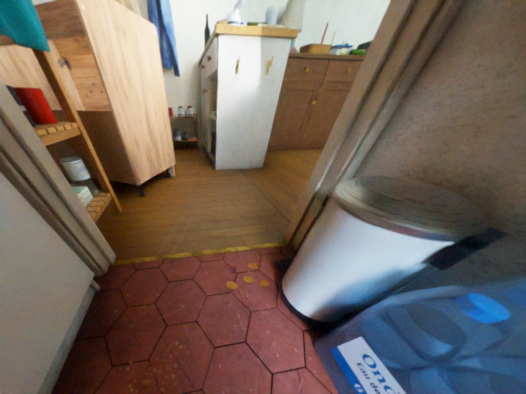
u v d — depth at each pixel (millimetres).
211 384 364
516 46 222
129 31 722
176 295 531
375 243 254
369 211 244
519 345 242
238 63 1018
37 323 309
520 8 217
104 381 367
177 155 1926
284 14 1492
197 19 1535
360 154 410
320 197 532
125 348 417
